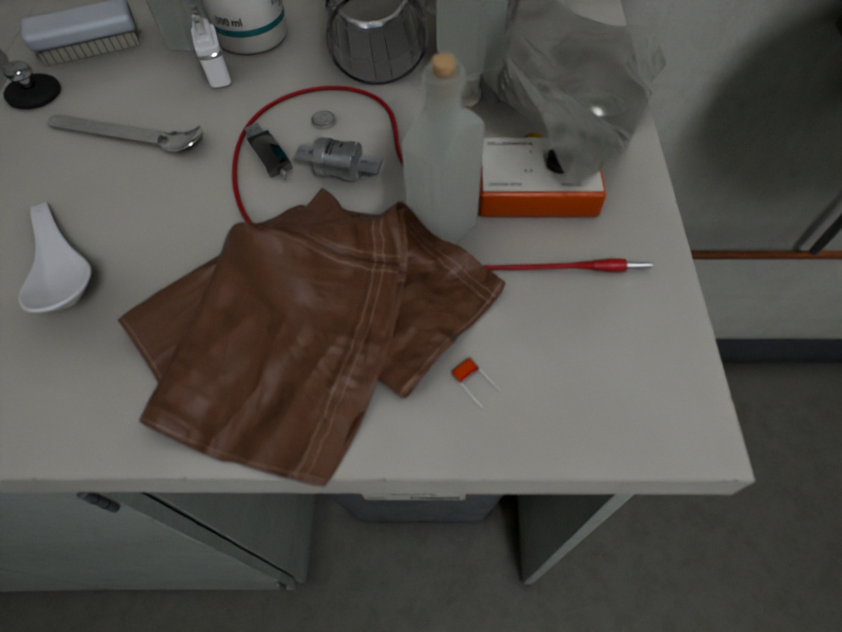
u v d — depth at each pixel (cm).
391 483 33.1
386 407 34.8
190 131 46.7
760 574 110.3
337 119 48.2
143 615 107.6
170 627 106.5
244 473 32.8
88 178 44.9
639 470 32.7
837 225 87.0
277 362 35.5
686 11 62.7
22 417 34.7
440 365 36.2
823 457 121.9
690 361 36.2
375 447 33.5
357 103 49.2
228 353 35.5
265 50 52.6
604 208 42.8
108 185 44.5
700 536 113.9
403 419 34.4
